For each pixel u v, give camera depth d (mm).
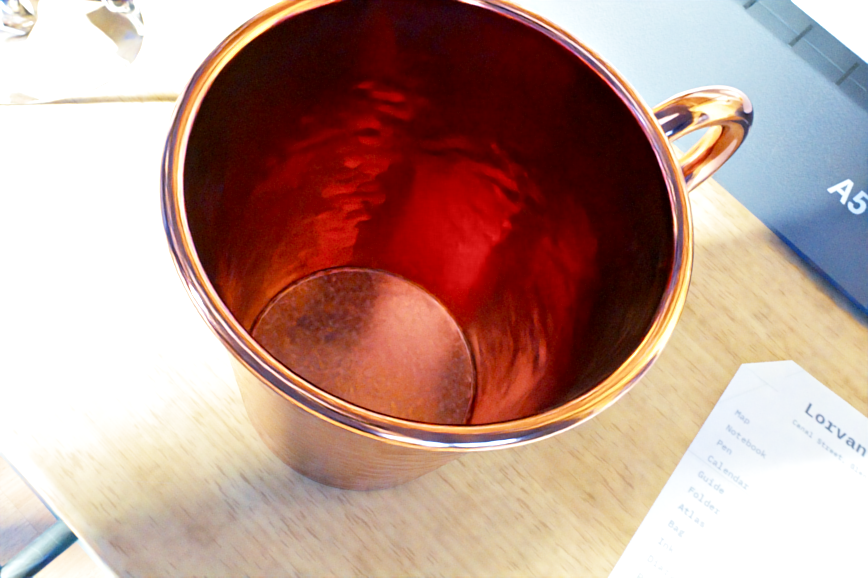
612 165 192
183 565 223
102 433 232
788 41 309
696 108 188
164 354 244
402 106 211
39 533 1007
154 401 238
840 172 301
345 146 219
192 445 235
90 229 255
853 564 261
